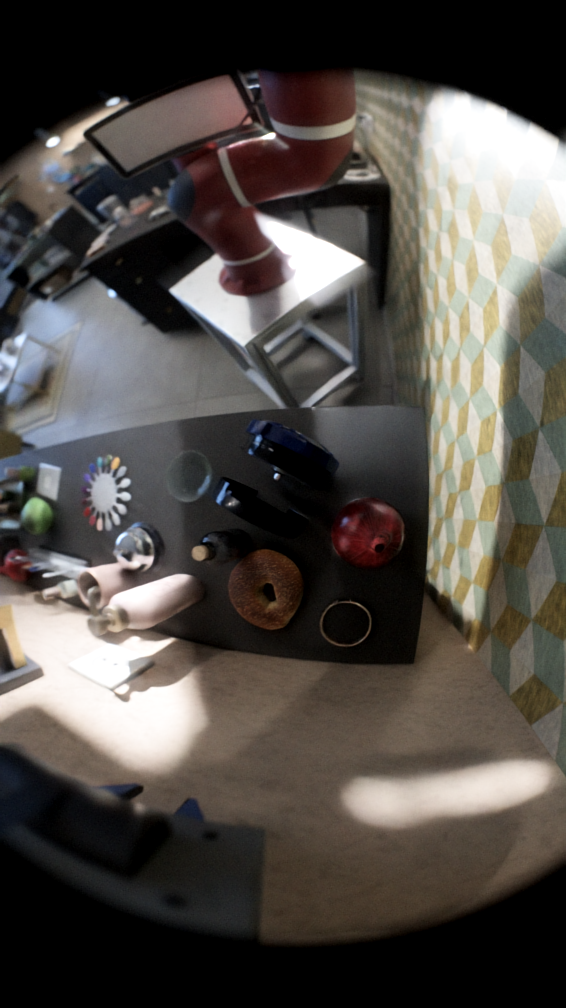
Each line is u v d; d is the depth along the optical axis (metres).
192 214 0.270
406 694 0.253
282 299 0.526
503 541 0.290
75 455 0.437
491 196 0.118
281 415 0.355
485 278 0.227
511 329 0.214
